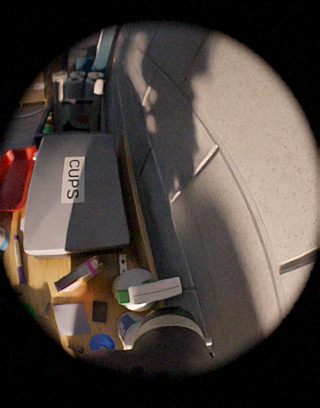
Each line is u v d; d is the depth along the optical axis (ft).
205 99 0.802
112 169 1.522
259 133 0.527
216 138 0.793
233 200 0.704
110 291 1.230
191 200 1.021
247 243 0.625
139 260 1.447
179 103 1.052
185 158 1.051
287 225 0.439
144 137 1.737
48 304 0.891
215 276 0.816
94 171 1.425
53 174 1.220
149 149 1.624
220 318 0.740
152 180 1.585
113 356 0.231
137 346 0.287
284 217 0.453
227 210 0.743
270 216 0.515
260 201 0.562
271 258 0.511
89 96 4.822
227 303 0.707
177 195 1.197
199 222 0.954
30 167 1.283
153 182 1.565
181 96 1.020
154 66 1.397
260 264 0.547
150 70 1.503
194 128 0.932
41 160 1.221
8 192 1.144
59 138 1.435
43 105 5.170
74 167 1.351
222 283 0.759
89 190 1.310
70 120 4.388
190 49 0.819
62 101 2.500
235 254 0.690
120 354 0.241
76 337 0.867
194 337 0.298
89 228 1.152
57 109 2.555
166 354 0.225
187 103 0.972
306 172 0.353
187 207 1.066
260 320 0.485
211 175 0.837
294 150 0.389
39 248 0.889
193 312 1.007
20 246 1.015
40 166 1.190
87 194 1.284
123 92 2.824
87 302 1.090
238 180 0.686
